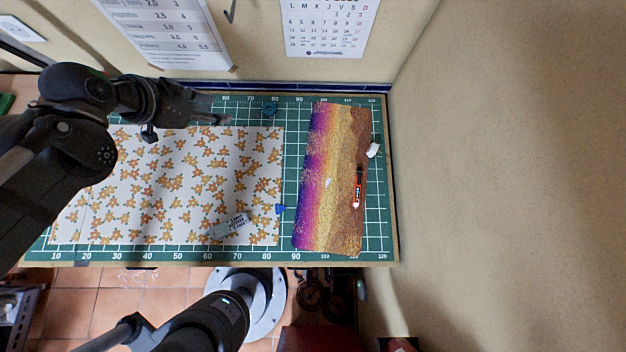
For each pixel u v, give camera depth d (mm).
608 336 242
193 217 751
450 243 509
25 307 1345
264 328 1403
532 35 327
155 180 779
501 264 375
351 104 877
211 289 1450
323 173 801
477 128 432
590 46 260
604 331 245
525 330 333
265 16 602
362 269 1303
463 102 471
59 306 1442
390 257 738
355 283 1457
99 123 330
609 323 241
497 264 383
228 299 967
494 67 394
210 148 814
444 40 540
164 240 730
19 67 799
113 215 746
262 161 807
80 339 1401
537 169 318
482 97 420
